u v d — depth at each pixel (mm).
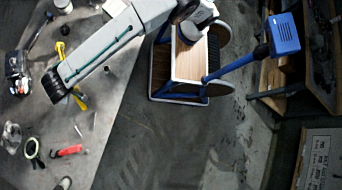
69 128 811
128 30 379
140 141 1663
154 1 381
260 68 1722
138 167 1627
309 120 1314
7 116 782
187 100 1604
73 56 401
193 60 928
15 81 698
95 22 896
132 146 1649
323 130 1087
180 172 1660
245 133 1792
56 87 418
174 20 426
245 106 1836
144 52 1787
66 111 821
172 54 927
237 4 2034
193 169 1677
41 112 806
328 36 1105
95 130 824
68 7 844
